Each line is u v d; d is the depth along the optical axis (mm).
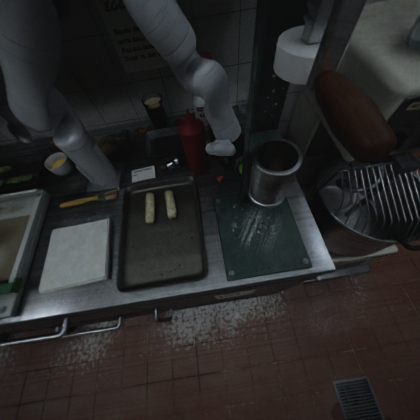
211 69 373
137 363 1219
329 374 1121
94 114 846
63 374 1223
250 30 669
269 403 1085
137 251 608
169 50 331
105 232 627
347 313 1250
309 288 1334
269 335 1231
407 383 1077
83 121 867
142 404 1127
